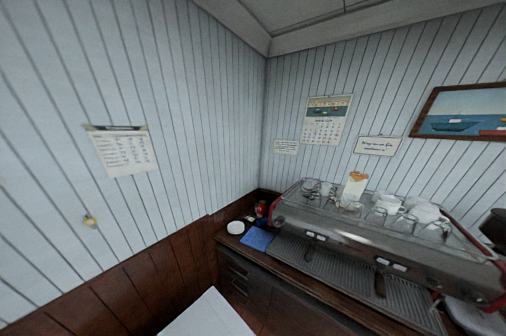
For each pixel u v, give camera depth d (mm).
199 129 689
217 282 1261
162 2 456
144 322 751
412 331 553
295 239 867
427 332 492
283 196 805
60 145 374
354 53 717
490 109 571
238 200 1156
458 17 540
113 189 489
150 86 491
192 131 663
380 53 673
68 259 448
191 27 540
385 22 620
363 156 852
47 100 341
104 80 404
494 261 431
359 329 647
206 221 917
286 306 852
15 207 347
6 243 351
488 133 594
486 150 615
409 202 698
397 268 498
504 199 637
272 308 950
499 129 577
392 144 759
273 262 820
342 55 743
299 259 736
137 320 713
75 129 387
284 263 815
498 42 517
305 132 969
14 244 361
